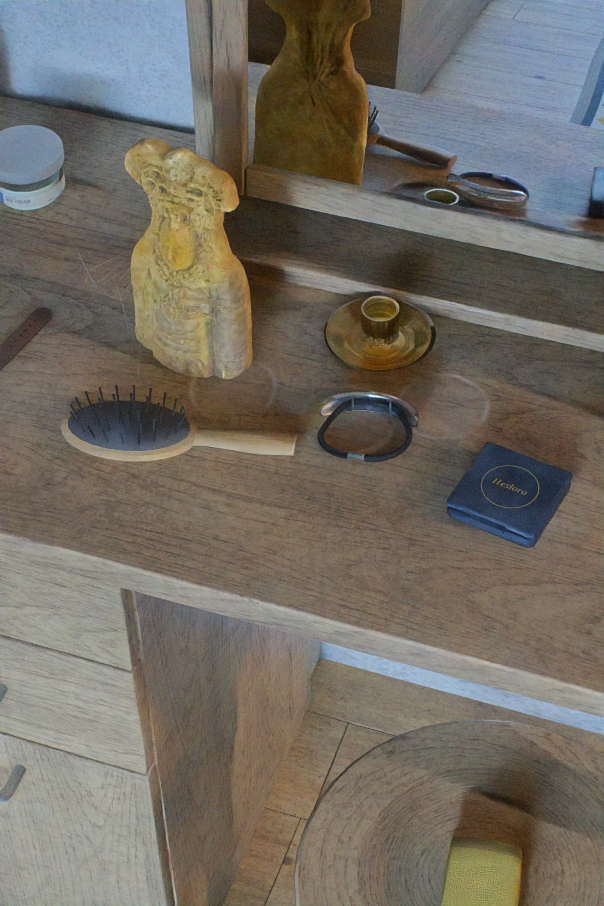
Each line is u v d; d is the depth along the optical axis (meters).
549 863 1.518
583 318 1.502
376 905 1.495
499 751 1.594
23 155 1.609
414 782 1.574
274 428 1.448
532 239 1.491
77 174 1.673
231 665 1.794
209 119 1.544
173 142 1.703
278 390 1.477
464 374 1.485
